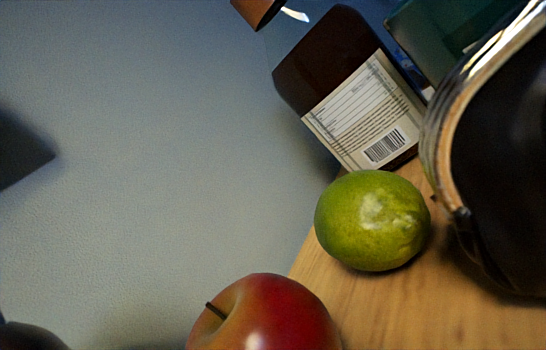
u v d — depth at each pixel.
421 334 0.130
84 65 0.253
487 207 0.088
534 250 0.086
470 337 0.115
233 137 0.320
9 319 0.174
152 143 0.264
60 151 0.219
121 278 0.214
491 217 0.088
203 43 0.343
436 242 0.162
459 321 0.122
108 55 0.269
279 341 0.116
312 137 0.400
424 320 0.134
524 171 0.081
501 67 0.078
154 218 0.242
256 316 0.122
